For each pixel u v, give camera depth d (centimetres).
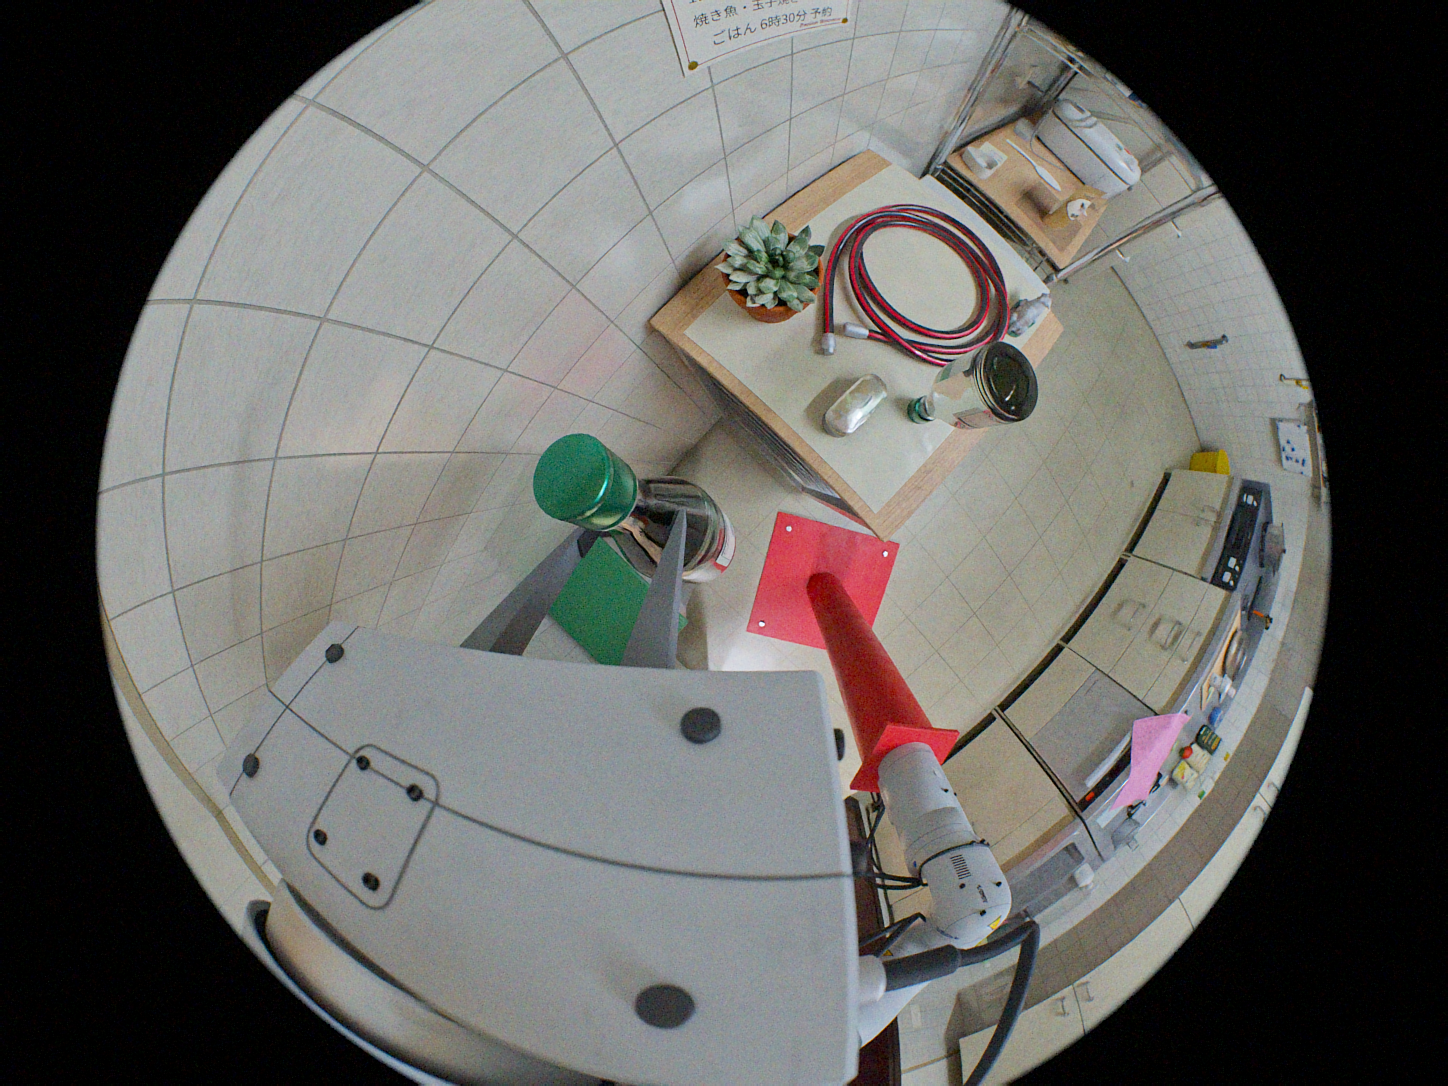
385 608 38.8
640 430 77.7
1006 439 122.0
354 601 31.2
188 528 6.5
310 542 20.4
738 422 134.7
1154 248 48.5
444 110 6.0
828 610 105.3
